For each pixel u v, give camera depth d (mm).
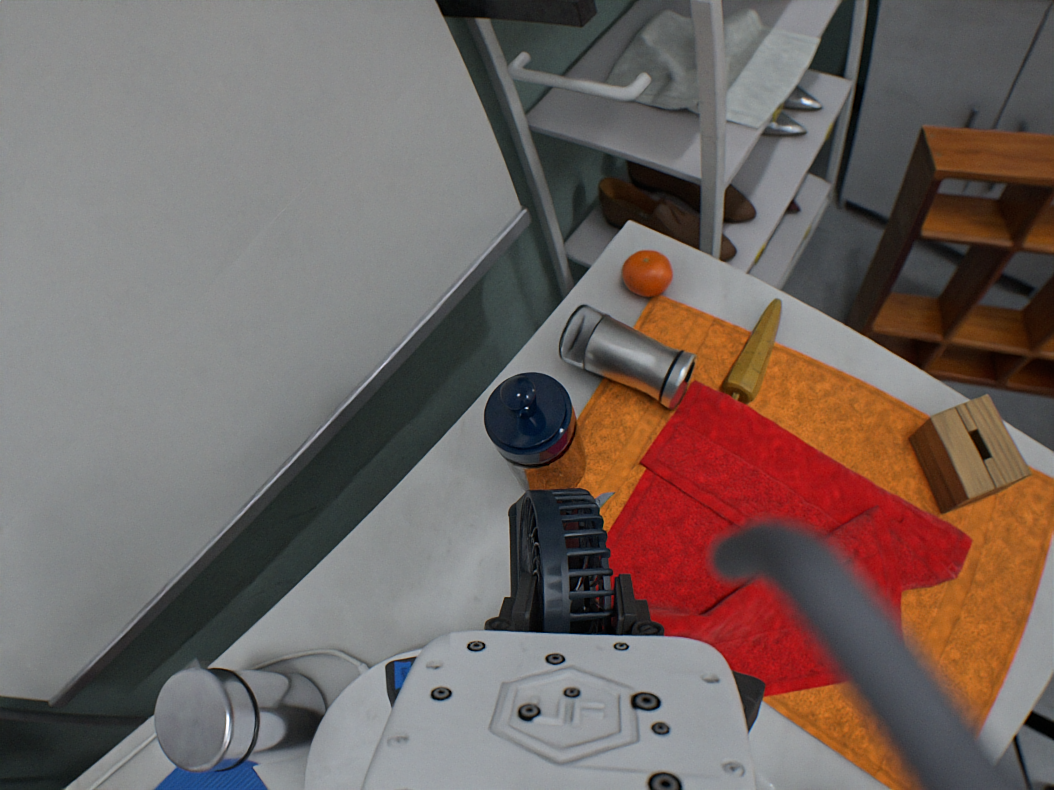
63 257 420
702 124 413
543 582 199
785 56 482
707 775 78
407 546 505
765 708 270
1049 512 187
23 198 377
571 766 92
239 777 459
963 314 564
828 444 324
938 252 784
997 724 162
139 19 349
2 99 329
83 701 915
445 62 512
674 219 739
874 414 307
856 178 868
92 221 418
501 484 484
